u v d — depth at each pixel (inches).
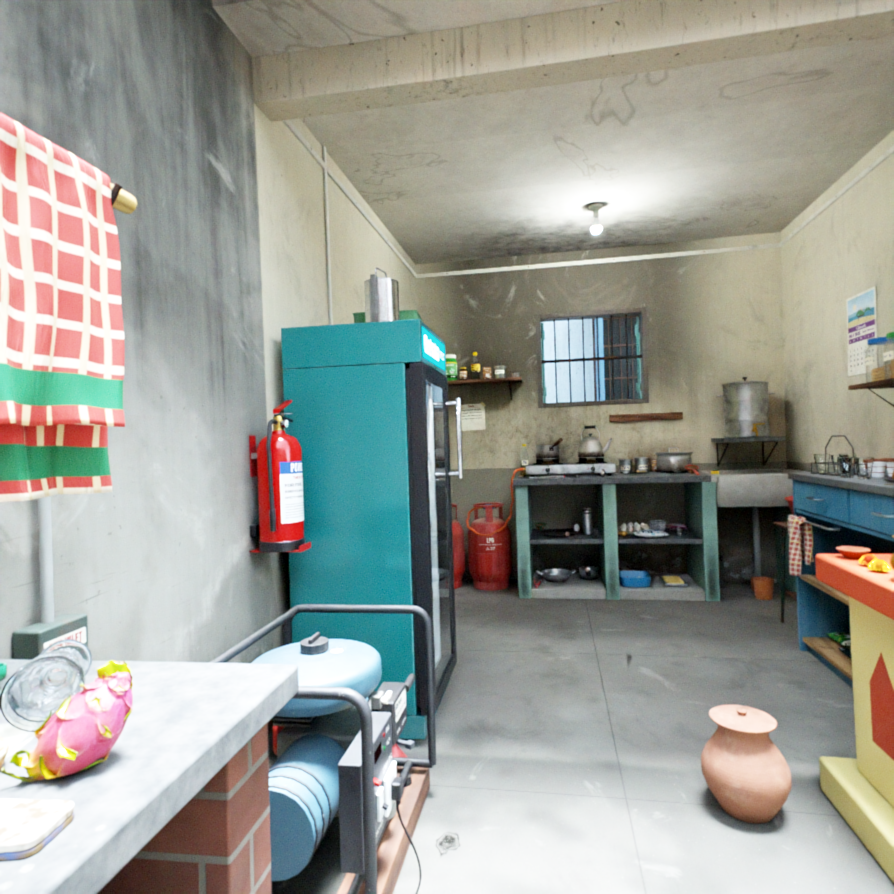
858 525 93.80
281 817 52.07
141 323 61.14
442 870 60.99
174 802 26.13
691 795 72.24
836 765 70.79
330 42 84.05
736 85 98.08
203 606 70.10
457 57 81.82
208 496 71.72
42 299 33.57
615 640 126.66
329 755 59.18
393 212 145.02
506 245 172.22
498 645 125.72
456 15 79.62
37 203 33.63
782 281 169.58
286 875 52.04
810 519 117.58
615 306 177.73
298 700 56.01
